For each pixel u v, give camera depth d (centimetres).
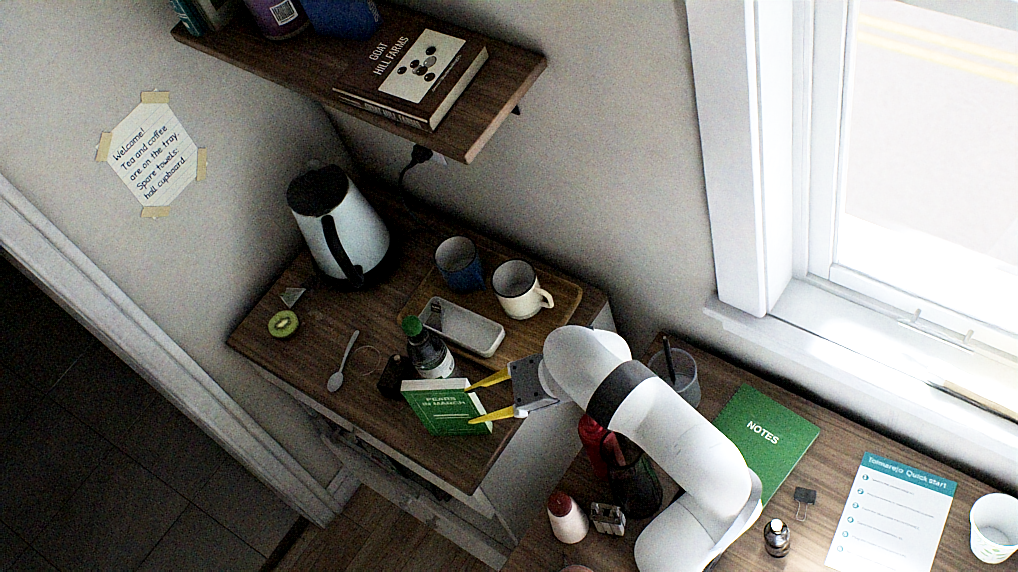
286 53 152.3
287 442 237.5
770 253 148.3
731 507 120.3
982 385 144.2
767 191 135.8
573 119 149.3
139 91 167.0
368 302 198.2
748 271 150.7
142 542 275.2
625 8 121.9
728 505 119.9
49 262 165.2
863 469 163.7
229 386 213.4
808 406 171.5
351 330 195.6
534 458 190.6
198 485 280.2
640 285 180.8
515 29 139.5
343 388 189.2
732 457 118.0
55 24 150.9
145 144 171.9
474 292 192.8
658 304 182.6
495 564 233.1
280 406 230.0
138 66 165.0
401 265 201.0
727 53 114.7
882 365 152.1
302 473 244.4
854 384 159.6
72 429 300.3
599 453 162.9
